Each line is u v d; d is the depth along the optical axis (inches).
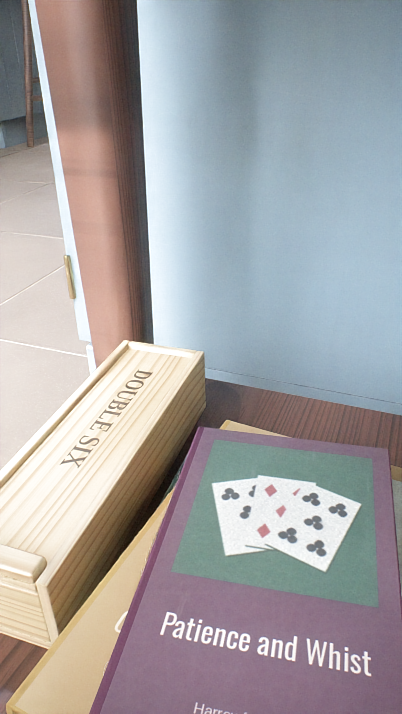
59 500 11.61
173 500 11.25
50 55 14.35
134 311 17.81
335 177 18.39
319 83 17.25
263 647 8.52
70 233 23.55
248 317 22.11
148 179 20.92
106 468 12.42
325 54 16.81
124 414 14.15
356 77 16.80
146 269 18.06
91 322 18.26
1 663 10.56
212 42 17.84
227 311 22.34
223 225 20.67
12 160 83.31
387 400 21.56
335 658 8.33
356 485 11.45
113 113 14.63
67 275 24.43
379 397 21.62
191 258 21.82
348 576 9.57
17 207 60.67
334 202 18.78
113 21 13.87
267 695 7.90
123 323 17.78
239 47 17.61
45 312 37.69
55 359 32.24
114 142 14.93
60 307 38.30
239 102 18.40
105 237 16.44
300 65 17.21
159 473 14.33
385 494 11.20
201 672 8.21
